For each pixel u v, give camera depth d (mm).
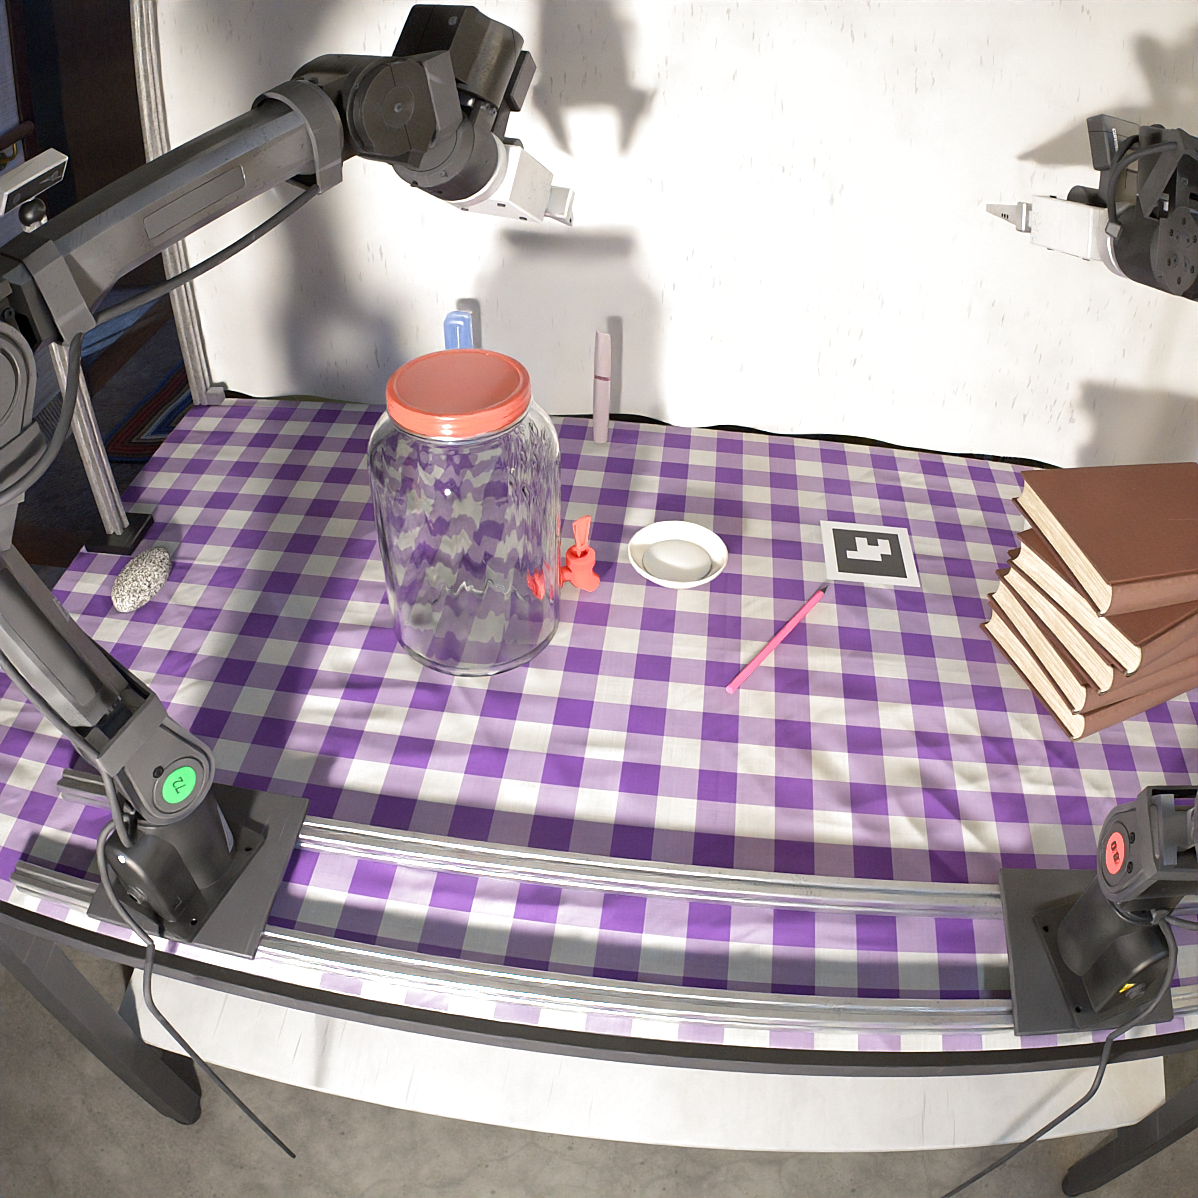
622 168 937
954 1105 952
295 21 842
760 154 906
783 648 852
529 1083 992
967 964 616
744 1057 592
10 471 367
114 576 910
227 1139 1108
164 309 2997
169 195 397
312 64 473
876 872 677
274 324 1104
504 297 1049
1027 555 772
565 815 716
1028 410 1057
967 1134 920
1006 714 793
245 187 432
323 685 809
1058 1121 542
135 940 614
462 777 740
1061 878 636
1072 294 949
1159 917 509
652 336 1066
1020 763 752
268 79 894
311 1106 1163
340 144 465
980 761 755
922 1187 1068
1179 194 476
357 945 606
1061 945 583
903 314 1004
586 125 903
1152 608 703
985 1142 909
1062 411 1046
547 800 726
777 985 611
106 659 492
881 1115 951
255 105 455
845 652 849
